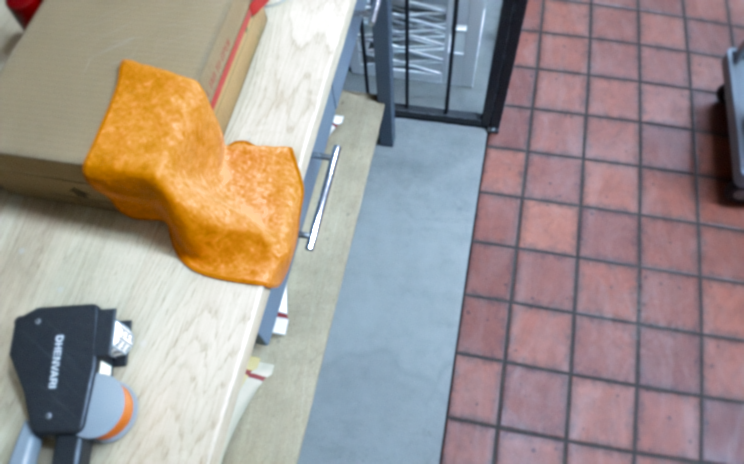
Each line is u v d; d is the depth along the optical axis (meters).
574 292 1.534
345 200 1.465
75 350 0.570
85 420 0.542
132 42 0.661
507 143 1.750
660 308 1.499
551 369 1.449
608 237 1.595
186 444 0.565
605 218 1.621
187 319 0.622
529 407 1.410
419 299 1.548
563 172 1.694
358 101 1.601
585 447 1.362
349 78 1.898
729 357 1.430
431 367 1.466
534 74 1.860
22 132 0.614
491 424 1.400
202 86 0.648
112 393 0.553
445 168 1.725
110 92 0.631
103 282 0.647
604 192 1.657
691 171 1.671
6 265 0.664
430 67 1.898
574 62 1.871
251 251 0.646
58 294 0.644
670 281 1.529
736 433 1.348
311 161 0.864
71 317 0.586
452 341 1.493
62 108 0.626
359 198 1.465
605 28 1.929
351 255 1.617
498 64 1.531
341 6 0.814
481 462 1.362
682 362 1.434
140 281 0.645
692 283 1.522
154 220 0.677
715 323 1.471
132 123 0.606
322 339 1.308
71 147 0.600
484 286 1.554
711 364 1.426
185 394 0.587
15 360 0.568
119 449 0.566
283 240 0.657
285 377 1.275
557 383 1.432
